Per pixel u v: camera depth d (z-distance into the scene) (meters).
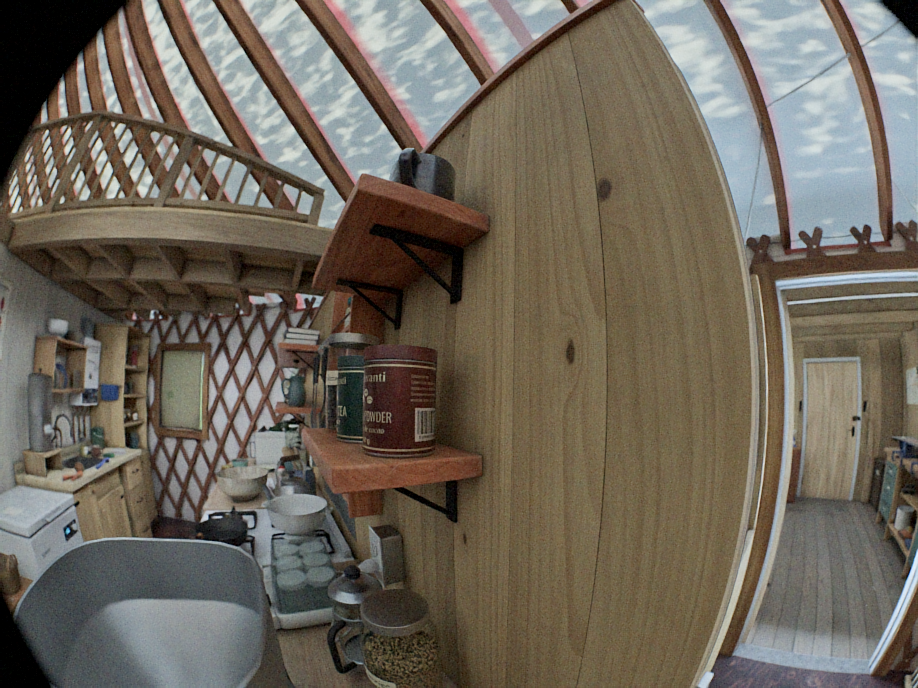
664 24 0.502
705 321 0.183
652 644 0.186
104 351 1.276
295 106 0.929
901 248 0.604
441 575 0.443
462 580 0.396
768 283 1.146
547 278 0.296
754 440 0.172
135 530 1.222
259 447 1.803
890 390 2.252
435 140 0.520
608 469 0.238
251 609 0.146
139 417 1.855
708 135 0.182
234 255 1.228
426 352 0.340
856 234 0.791
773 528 1.124
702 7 0.381
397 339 0.595
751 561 1.128
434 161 0.335
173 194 1.144
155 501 1.902
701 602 0.166
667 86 0.178
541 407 0.297
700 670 0.165
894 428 2.169
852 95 0.310
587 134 0.252
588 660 0.229
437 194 0.342
